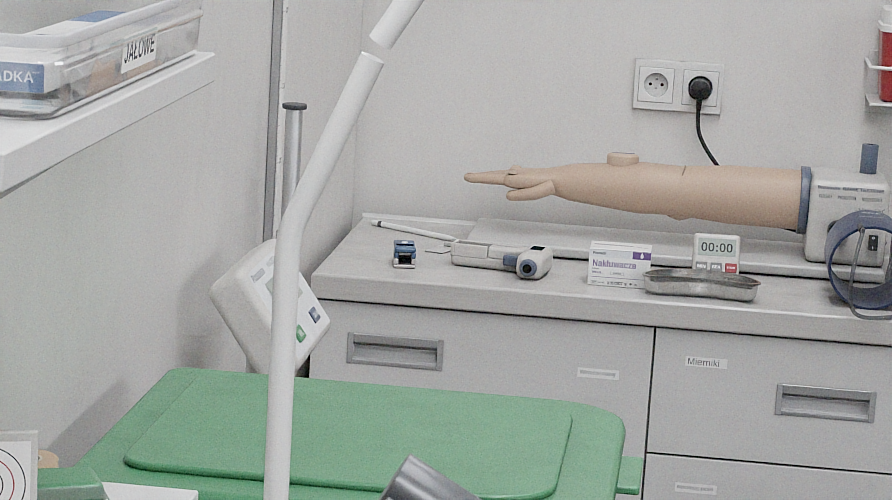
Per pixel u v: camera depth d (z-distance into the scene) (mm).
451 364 3364
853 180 3519
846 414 3311
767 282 3471
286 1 3022
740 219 3573
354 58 3725
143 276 2407
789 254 3595
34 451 1570
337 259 3452
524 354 3348
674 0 3712
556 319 3333
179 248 2565
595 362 3337
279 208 3162
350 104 1488
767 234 3765
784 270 3511
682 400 3332
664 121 3751
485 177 3605
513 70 3765
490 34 3758
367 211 3838
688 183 3569
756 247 3637
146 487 1790
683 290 3329
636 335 3322
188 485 1922
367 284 3341
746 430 3329
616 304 3302
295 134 2927
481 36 3761
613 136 3765
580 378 3344
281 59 3019
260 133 2982
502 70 3767
